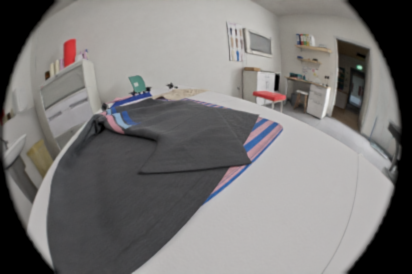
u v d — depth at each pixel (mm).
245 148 157
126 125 231
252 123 214
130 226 71
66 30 487
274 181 108
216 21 1567
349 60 1888
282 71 2803
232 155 141
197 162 135
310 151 135
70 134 1008
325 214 57
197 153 149
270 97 1407
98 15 700
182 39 1542
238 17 1646
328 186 80
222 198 101
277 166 125
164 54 1553
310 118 1891
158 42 1418
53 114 752
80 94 914
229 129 197
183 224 77
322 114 1730
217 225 79
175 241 68
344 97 2105
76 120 993
